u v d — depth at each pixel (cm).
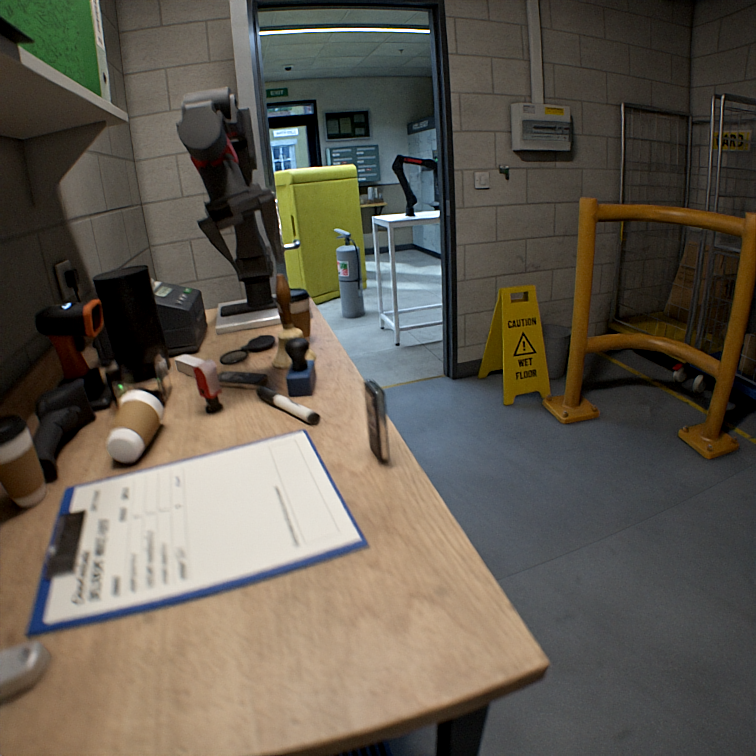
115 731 23.9
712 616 108.8
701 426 194.6
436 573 36.7
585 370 268.6
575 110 228.0
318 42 395.7
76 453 57.2
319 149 599.1
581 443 200.1
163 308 84.4
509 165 230.6
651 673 97.8
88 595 34.4
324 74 543.3
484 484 181.2
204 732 24.4
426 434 219.2
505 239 246.6
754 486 155.2
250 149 82.6
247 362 83.1
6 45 35.5
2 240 67.7
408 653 29.9
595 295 279.3
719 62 216.1
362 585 36.1
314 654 30.3
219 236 61.1
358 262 374.1
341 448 55.3
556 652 109.8
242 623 33.0
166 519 44.0
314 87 564.3
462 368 270.1
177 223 196.9
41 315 62.4
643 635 108.9
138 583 36.0
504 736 90.2
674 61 231.1
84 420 64.1
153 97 172.5
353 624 32.6
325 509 44.6
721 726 82.6
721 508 148.3
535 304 233.8
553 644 112.3
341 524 42.5
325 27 343.1
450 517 42.9
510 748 87.2
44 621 31.5
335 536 41.0
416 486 47.6
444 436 216.3
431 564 37.7
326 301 452.9
